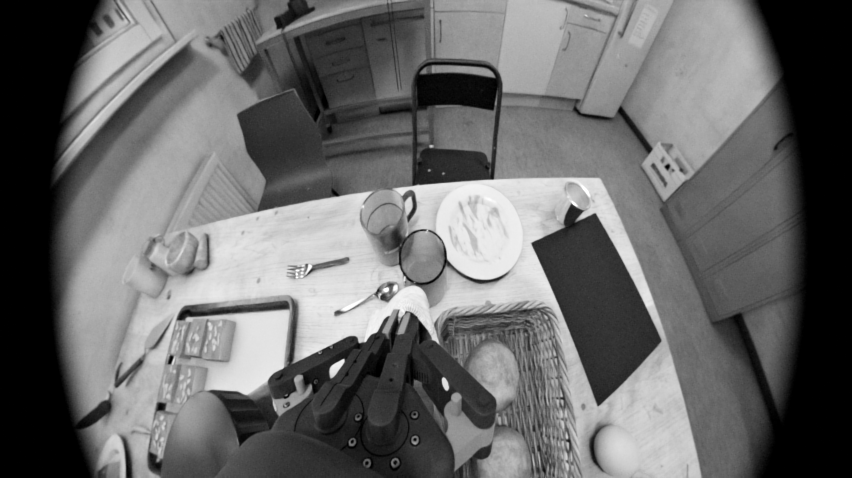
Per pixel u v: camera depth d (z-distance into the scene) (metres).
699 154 1.093
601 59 1.392
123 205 0.396
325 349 0.115
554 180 0.466
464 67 1.569
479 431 0.074
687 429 0.214
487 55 1.490
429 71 1.111
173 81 0.545
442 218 0.411
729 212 0.746
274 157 0.848
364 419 0.074
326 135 1.840
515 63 1.530
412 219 0.434
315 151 0.869
